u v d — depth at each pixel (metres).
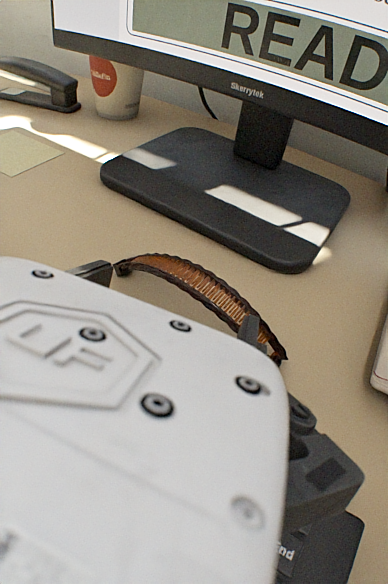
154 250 0.293
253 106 0.361
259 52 0.274
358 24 0.224
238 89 0.303
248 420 0.066
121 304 0.096
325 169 0.449
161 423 0.056
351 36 0.231
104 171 0.347
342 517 0.151
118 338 0.078
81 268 0.152
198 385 0.071
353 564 0.155
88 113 0.481
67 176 0.357
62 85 0.445
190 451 0.053
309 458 0.093
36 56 0.695
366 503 0.176
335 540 0.145
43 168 0.363
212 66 0.303
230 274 0.285
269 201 0.346
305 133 0.510
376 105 0.250
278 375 0.089
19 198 0.321
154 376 0.068
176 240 0.306
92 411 0.053
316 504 0.082
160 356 0.076
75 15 0.344
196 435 0.057
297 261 0.287
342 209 0.357
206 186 0.350
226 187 0.354
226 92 0.312
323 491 0.082
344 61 0.244
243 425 0.064
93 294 0.097
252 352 0.095
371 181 0.446
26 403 0.051
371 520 0.170
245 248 0.295
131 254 0.286
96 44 0.354
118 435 0.050
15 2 0.635
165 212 0.322
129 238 0.300
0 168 0.353
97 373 0.064
